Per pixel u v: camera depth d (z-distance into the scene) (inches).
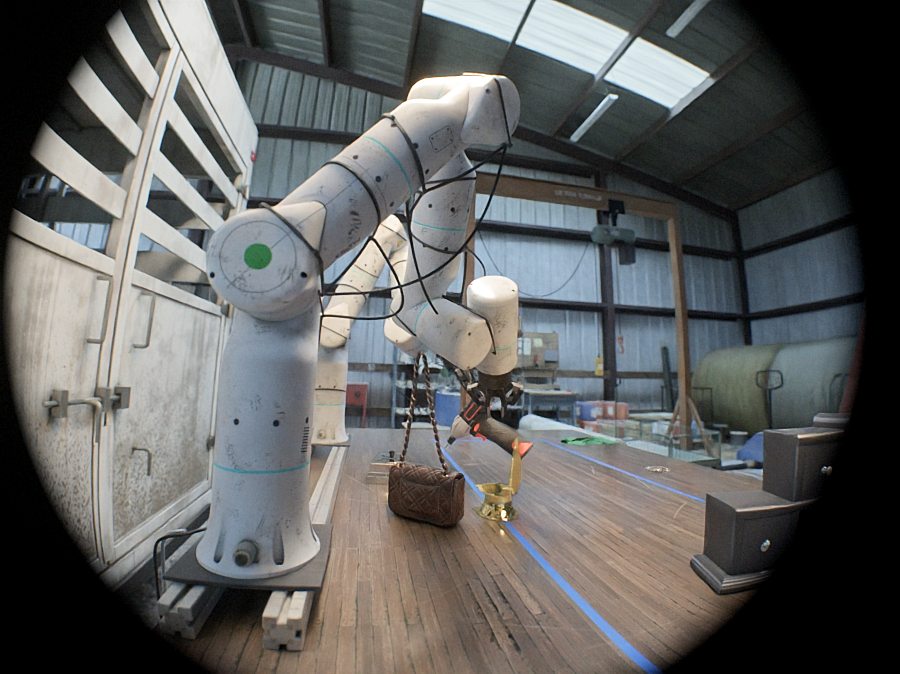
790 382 192.82
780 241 263.63
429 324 27.11
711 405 230.77
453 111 19.86
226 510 16.37
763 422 210.75
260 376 17.44
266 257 15.84
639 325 282.68
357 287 48.62
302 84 266.10
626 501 32.34
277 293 15.75
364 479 38.03
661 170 304.84
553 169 290.73
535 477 40.71
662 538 24.13
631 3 176.24
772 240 277.68
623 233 149.79
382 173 18.22
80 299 35.17
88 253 35.60
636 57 208.39
